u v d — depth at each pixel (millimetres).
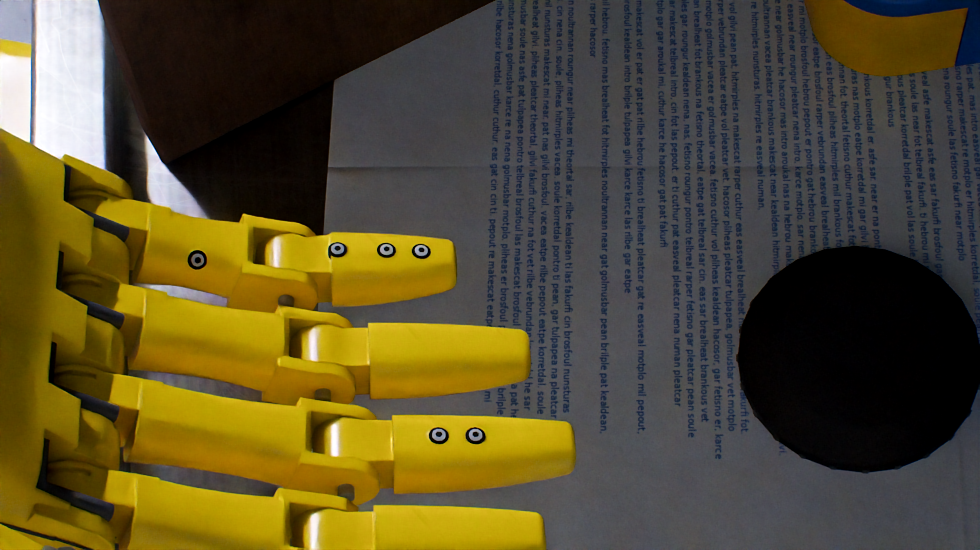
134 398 386
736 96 782
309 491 398
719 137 774
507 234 761
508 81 789
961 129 771
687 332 741
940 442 712
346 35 773
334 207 770
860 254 741
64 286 396
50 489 363
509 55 794
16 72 1404
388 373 407
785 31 793
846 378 718
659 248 756
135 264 417
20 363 368
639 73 788
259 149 783
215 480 727
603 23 798
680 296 747
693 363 736
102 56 781
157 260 409
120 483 374
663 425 726
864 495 712
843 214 758
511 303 749
